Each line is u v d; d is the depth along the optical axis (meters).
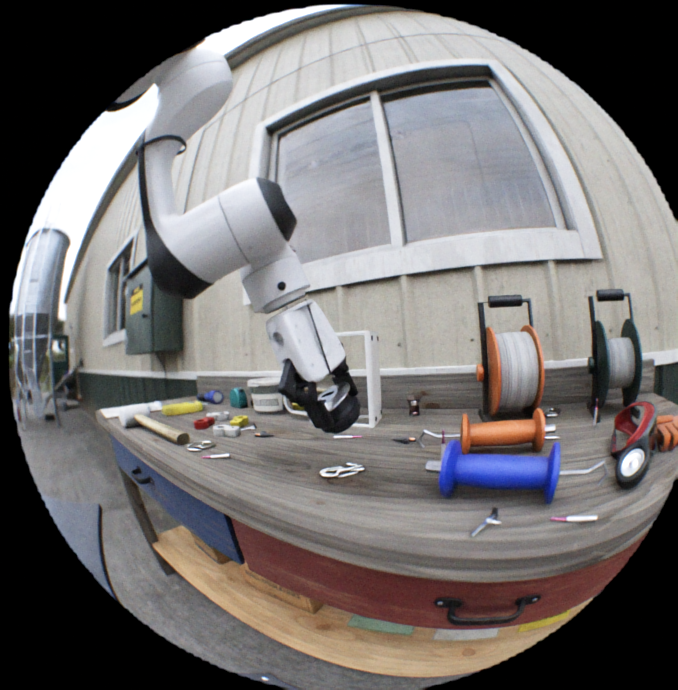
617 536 0.117
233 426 0.647
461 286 0.812
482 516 0.254
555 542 0.167
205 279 0.290
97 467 1.840
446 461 0.295
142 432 0.609
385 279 0.922
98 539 0.139
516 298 0.571
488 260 0.748
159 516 1.378
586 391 0.596
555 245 0.646
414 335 0.878
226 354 1.297
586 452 0.326
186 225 0.252
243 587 0.705
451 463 0.298
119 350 2.194
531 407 0.548
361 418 0.770
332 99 1.001
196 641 0.388
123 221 2.354
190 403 0.903
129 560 0.782
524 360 0.511
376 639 0.476
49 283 2.529
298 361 0.370
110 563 0.636
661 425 0.221
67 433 2.546
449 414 0.724
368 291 0.952
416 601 0.251
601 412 0.481
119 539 0.931
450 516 0.268
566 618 0.217
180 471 0.405
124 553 0.820
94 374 3.079
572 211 0.603
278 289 0.363
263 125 1.161
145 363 1.810
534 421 0.391
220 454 0.502
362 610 0.288
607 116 0.321
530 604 0.178
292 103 1.077
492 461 0.281
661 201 0.323
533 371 0.502
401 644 0.439
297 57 1.103
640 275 0.511
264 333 1.170
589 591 0.125
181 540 0.925
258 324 1.187
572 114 0.497
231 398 1.006
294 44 1.130
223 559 0.834
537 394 0.510
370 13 0.791
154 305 1.292
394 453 0.490
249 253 0.294
